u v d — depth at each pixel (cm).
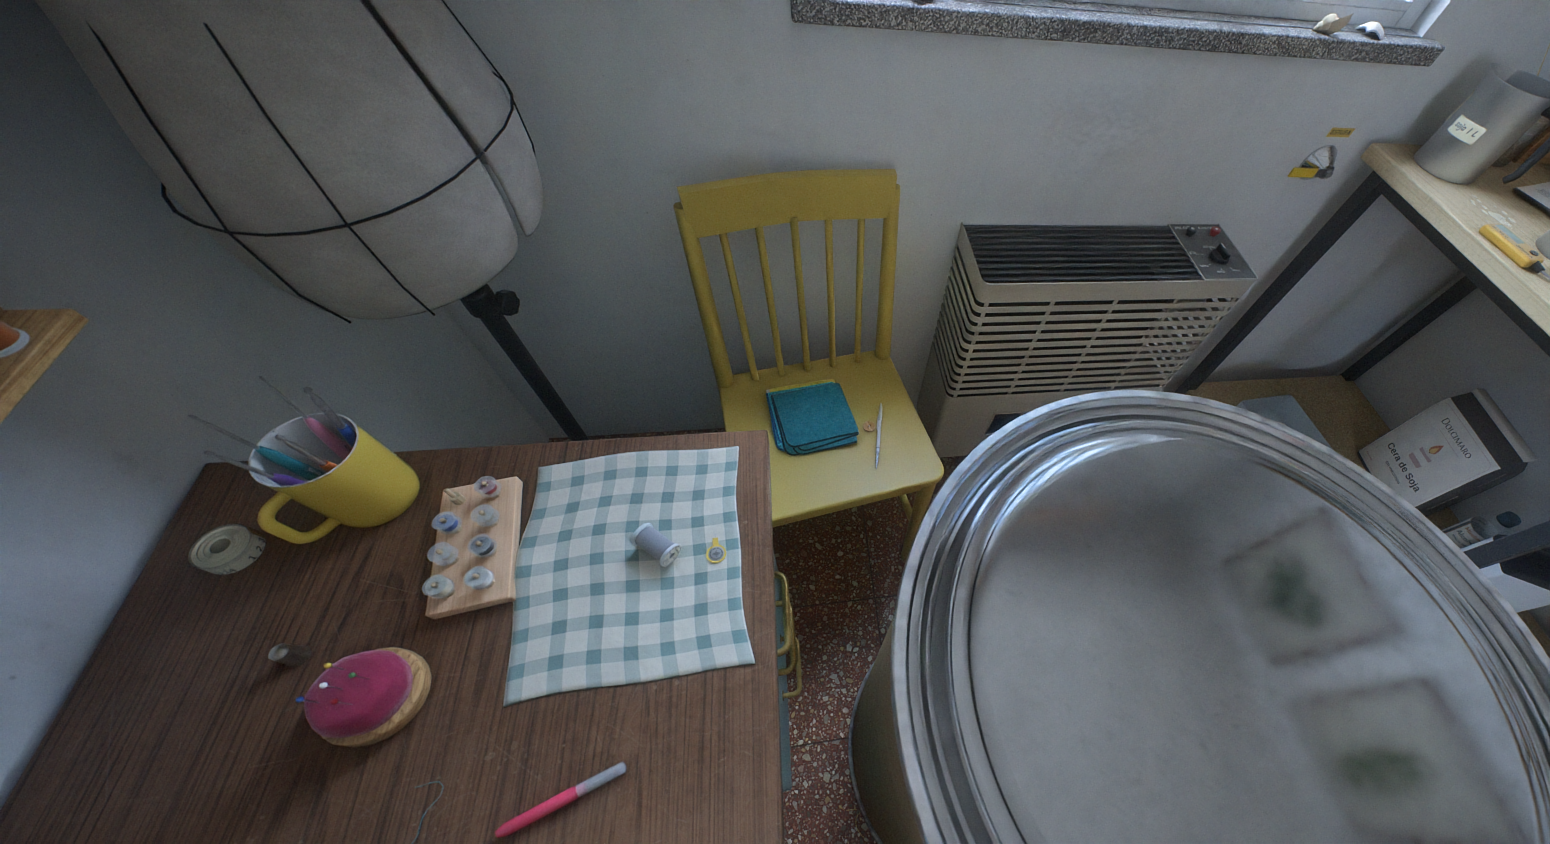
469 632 50.6
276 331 66.8
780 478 97.2
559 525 56.8
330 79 42.4
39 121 46.7
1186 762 38.3
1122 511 48.9
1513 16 83.2
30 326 37.3
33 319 37.6
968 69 78.1
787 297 109.5
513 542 54.1
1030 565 45.0
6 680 42.5
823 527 142.1
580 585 53.9
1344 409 153.3
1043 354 110.4
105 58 37.0
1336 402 154.5
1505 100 82.0
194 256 58.2
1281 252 119.4
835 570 136.3
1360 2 80.8
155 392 53.8
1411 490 130.0
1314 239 111.2
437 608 50.0
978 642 41.2
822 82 76.7
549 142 78.1
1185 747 38.8
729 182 79.2
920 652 41.1
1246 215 109.0
